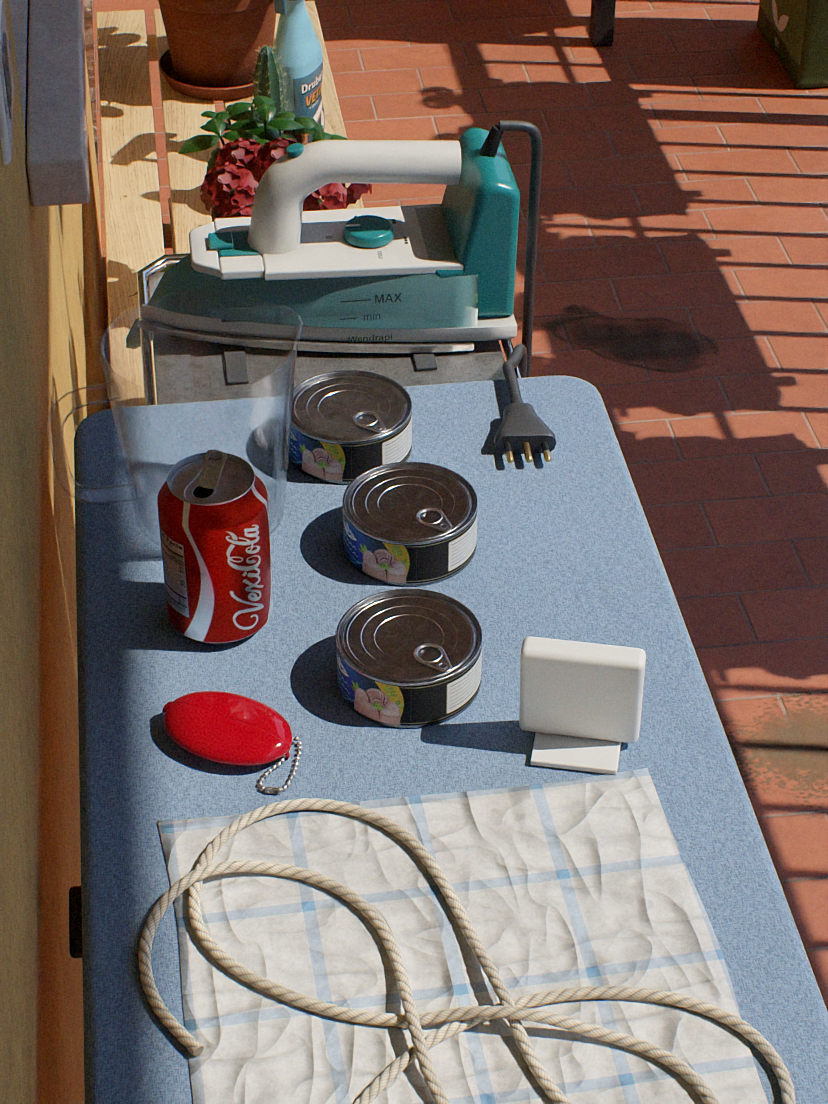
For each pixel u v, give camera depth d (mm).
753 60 3995
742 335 3229
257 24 2804
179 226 2582
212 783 1207
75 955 1164
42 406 1560
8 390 1250
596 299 3311
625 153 3697
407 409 1446
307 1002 1073
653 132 3760
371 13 4160
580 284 3347
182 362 1574
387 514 1351
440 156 1529
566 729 1226
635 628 1316
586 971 1098
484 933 1118
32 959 1099
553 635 1310
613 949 1109
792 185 3606
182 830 1176
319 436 1418
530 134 1537
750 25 4119
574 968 1099
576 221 3506
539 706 1215
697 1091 1033
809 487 2920
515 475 1443
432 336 1571
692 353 3188
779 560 2791
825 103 3853
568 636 1309
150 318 1588
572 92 3886
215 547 1245
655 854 1163
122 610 1328
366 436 1418
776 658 2635
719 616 2700
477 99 3862
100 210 3532
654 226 3494
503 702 1262
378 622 1266
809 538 2829
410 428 1446
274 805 1183
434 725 1246
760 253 3425
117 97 2859
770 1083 1043
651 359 3175
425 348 1575
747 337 3224
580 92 3886
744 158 3683
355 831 1176
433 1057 1054
